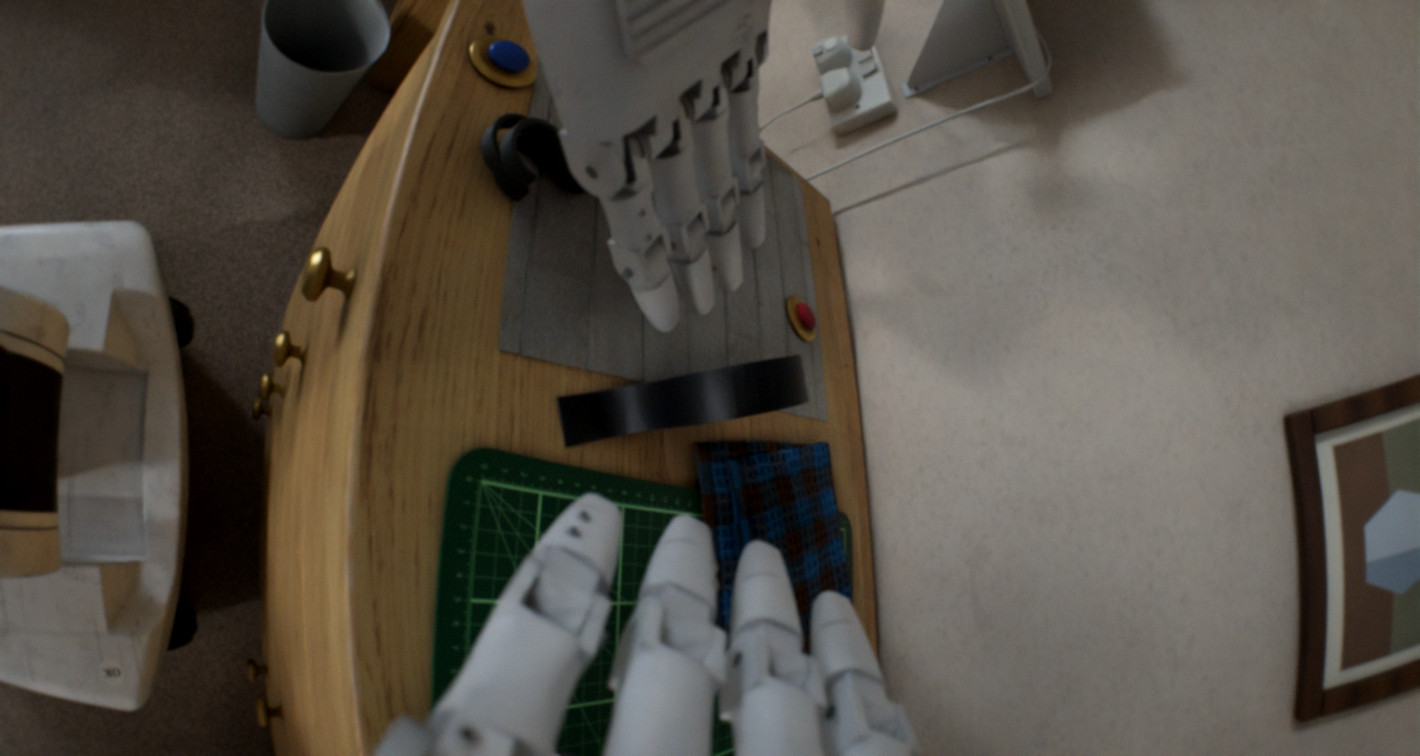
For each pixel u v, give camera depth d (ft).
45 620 0.666
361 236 0.964
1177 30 1.196
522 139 0.824
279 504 1.385
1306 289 0.905
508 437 0.742
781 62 2.370
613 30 0.296
